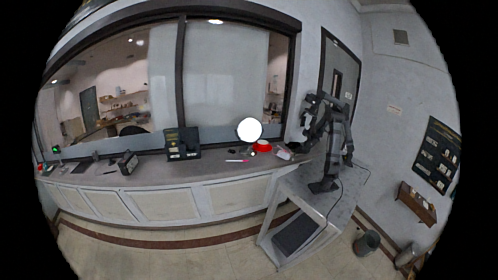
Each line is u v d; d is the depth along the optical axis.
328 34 0.698
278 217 1.371
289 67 0.872
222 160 0.770
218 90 0.826
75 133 1.344
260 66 0.844
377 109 0.992
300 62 0.763
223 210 1.164
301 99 0.911
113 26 0.218
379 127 1.001
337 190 0.506
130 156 0.537
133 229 0.851
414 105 0.447
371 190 1.101
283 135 1.093
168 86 0.683
